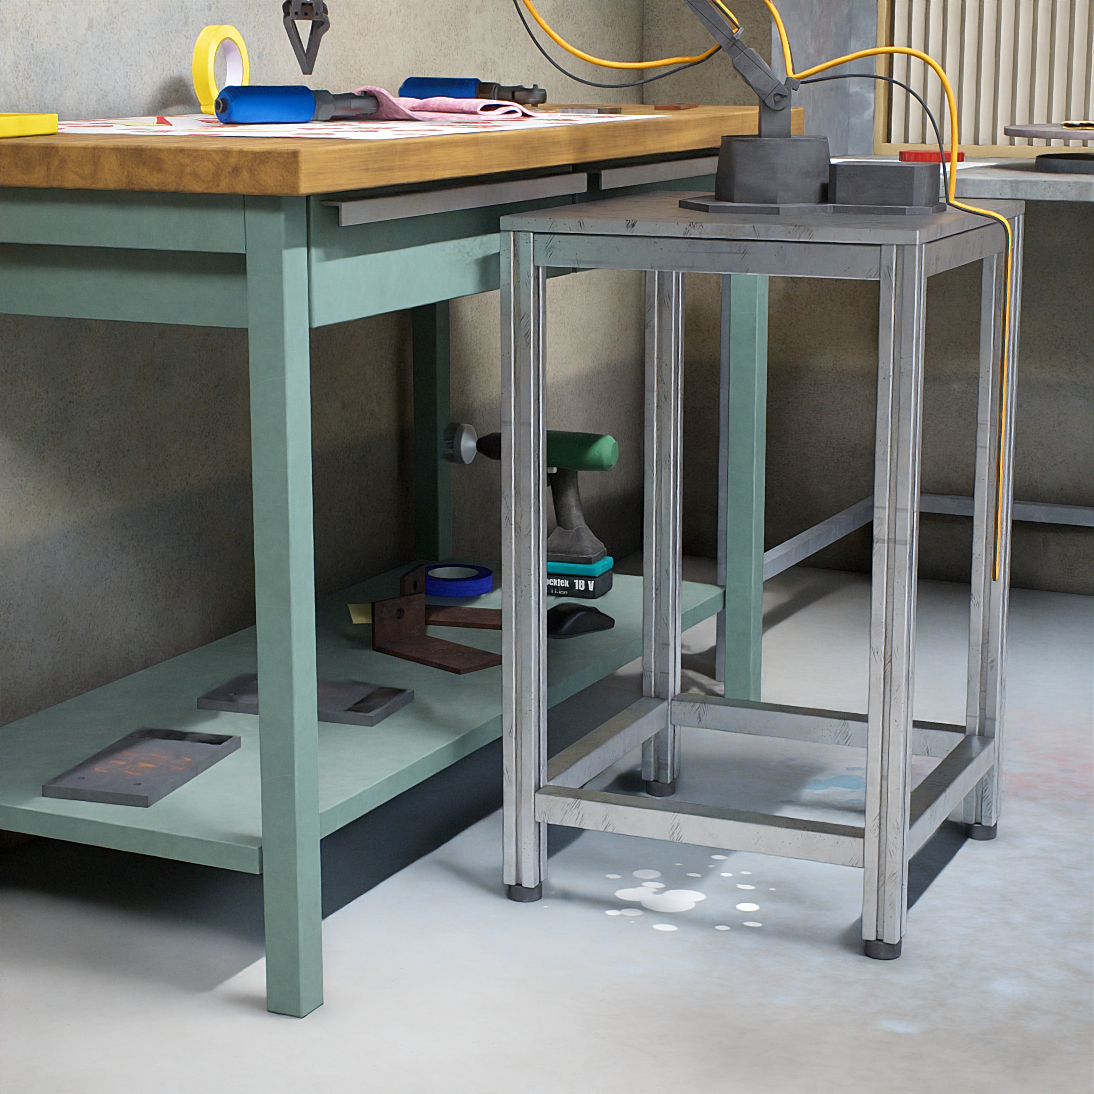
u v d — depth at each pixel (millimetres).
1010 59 4006
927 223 2570
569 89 4287
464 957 2675
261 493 2406
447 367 3803
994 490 2962
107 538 3157
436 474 3810
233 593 3443
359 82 3630
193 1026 2491
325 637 3358
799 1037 2462
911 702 2626
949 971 2634
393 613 3294
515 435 2733
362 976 2622
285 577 2412
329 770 2754
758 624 3643
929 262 2547
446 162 2538
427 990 2583
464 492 4063
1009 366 2925
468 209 2682
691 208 2769
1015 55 3995
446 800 3221
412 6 3754
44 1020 2506
